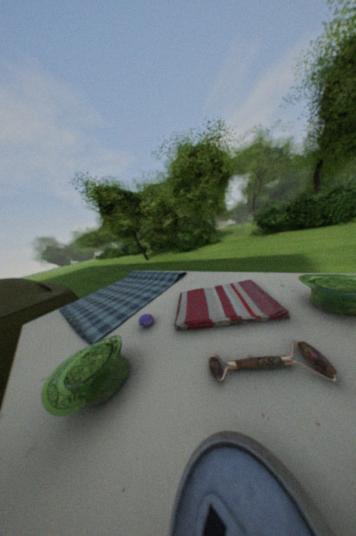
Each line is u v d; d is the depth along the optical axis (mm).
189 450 117
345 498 84
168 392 164
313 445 104
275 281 355
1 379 472
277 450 106
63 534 94
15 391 220
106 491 107
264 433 116
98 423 151
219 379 158
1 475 130
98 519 97
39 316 561
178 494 51
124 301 462
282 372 156
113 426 146
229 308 281
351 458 96
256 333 215
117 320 350
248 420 126
